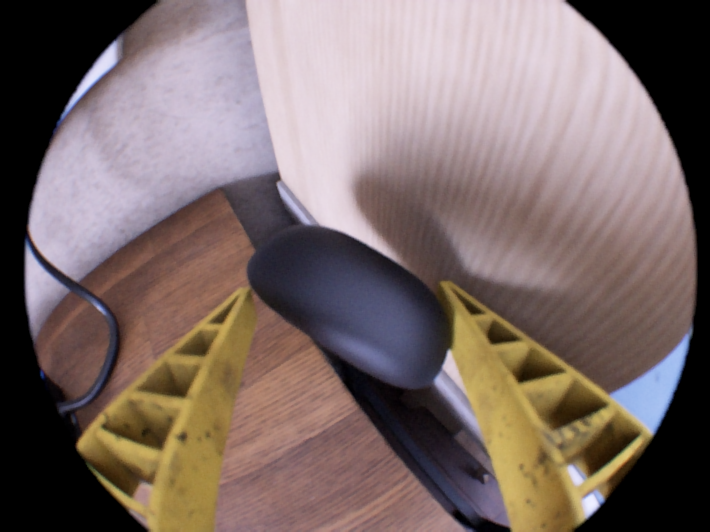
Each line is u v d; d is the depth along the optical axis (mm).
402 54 64
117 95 122
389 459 125
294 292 76
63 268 164
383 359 74
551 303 67
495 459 53
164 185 201
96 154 139
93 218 168
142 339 157
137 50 107
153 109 153
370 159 107
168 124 169
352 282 75
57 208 132
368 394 659
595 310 54
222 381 64
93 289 178
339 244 79
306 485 117
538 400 53
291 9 87
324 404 141
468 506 494
